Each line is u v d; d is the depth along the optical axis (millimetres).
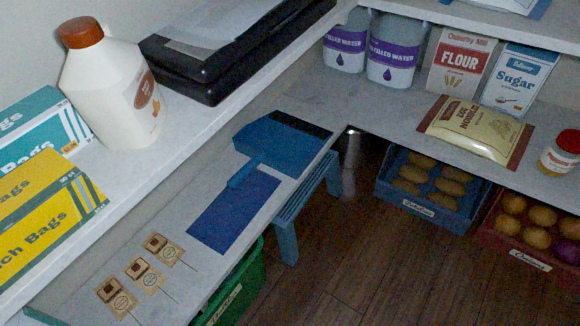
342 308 919
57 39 479
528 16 570
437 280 951
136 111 410
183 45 469
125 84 386
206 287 676
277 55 568
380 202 1127
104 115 399
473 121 846
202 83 452
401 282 954
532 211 1016
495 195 965
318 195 1161
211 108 491
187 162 815
